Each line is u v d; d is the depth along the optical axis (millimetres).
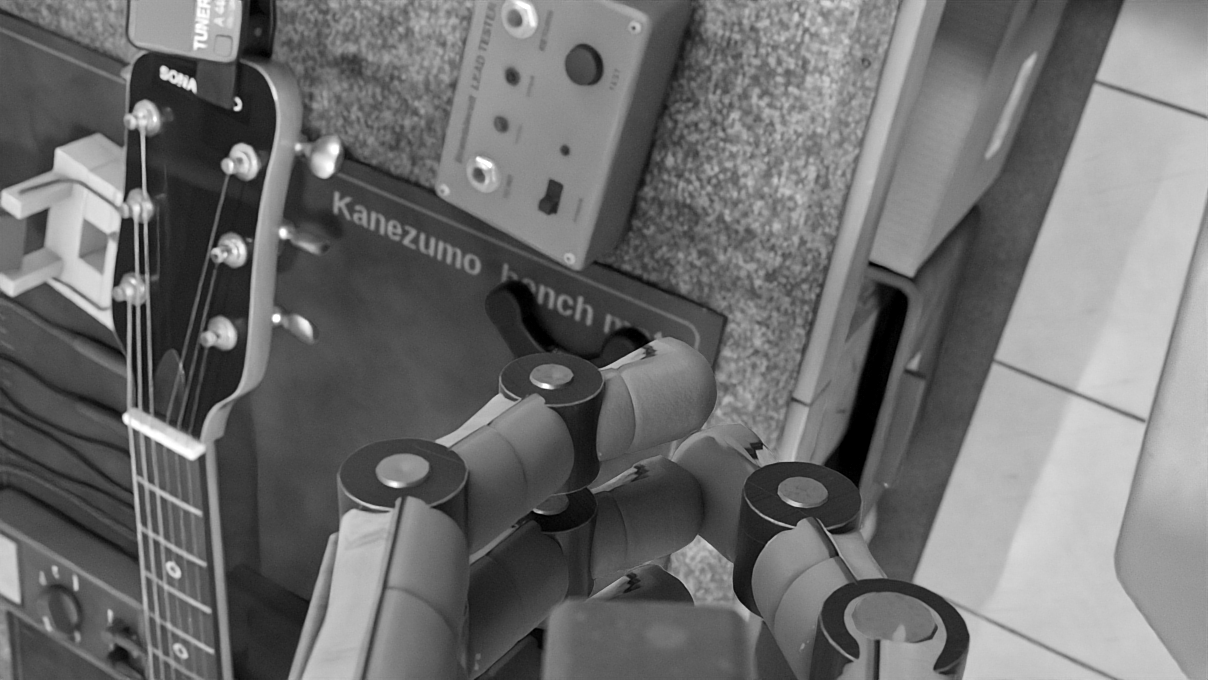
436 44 643
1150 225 1315
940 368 1476
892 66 544
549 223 596
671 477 198
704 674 93
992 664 1596
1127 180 1309
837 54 549
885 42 538
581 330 662
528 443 171
